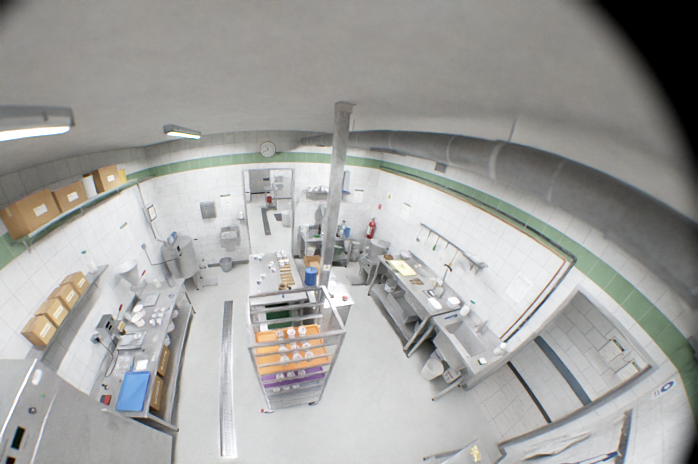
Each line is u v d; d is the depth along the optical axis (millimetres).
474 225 1903
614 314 485
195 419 1952
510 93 233
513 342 1523
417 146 806
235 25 205
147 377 1566
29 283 771
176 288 2600
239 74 488
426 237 2799
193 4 118
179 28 173
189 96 642
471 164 566
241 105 983
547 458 699
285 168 3264
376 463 1649
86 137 702
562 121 184
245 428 1944
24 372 435
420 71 337
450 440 1718
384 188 3601
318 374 1749
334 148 1100
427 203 2615
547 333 1725
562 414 1277
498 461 1319
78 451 572
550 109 180
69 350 1121
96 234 1579
